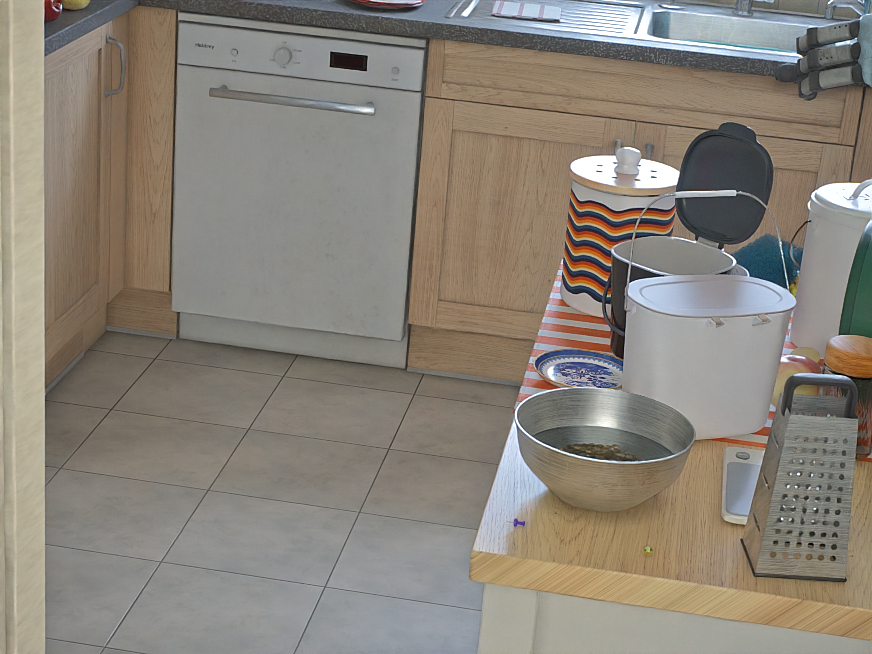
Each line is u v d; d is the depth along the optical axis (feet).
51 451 12.848
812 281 8.880
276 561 11.593
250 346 14.970
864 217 8.620
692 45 13.321
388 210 14.060
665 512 7.170
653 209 8.972
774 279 9.654
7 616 3.585
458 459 13.260
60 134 12.810
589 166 9.184
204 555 11.593
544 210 13.919
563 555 6.760
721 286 7.931
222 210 14.290
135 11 13.876
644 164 9.304
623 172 9.091
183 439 13.210
